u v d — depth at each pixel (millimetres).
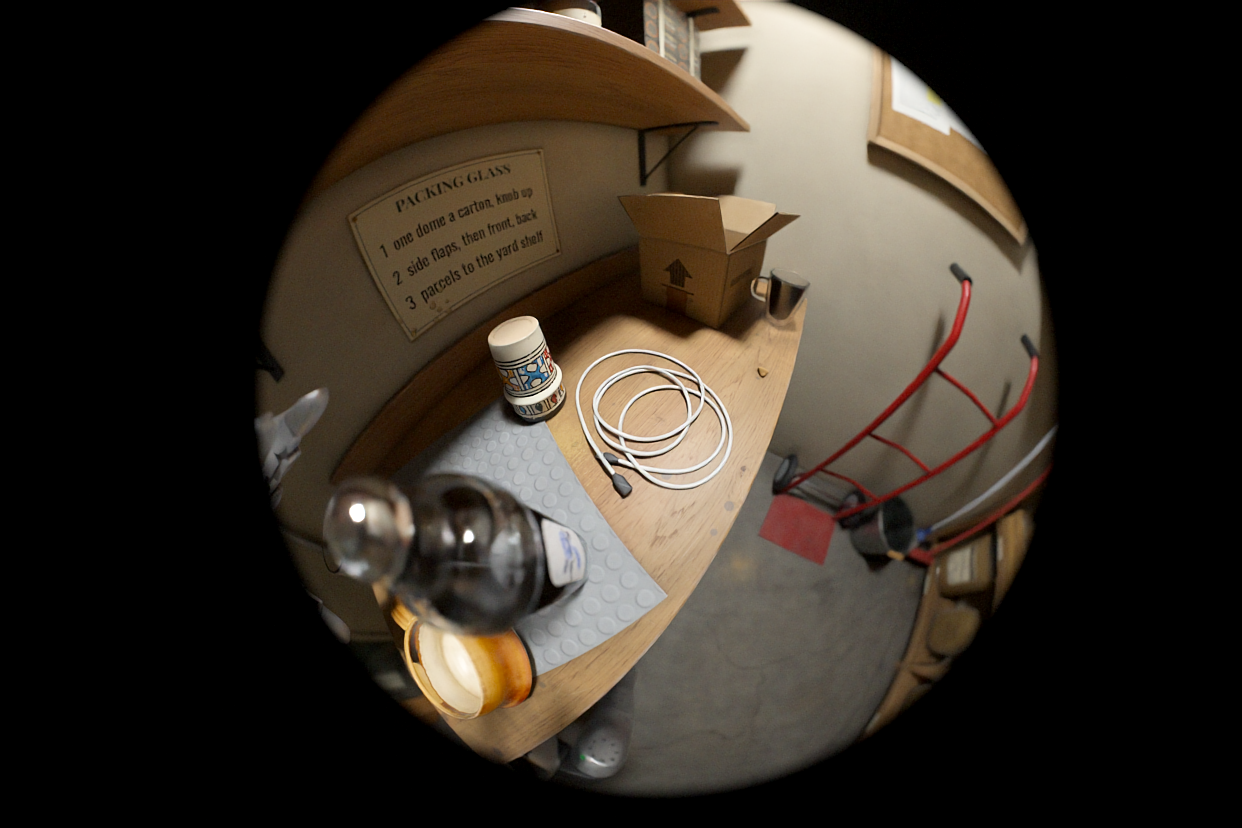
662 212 281
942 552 407
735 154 383
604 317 444
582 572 135
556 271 434
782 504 925
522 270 361
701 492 220
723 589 704
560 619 129
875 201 258
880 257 337
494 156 186
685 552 181
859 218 315
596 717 127
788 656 437
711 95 163
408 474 202
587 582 156
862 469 759
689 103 191
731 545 832
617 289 533
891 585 499
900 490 467
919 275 279
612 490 223
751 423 274
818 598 595
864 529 655
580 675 94
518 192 263
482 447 245
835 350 588
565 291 461
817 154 270
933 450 445
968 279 136
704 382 321
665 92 156
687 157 452
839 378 632
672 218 284
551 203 327
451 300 268
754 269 422
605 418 284
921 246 235
